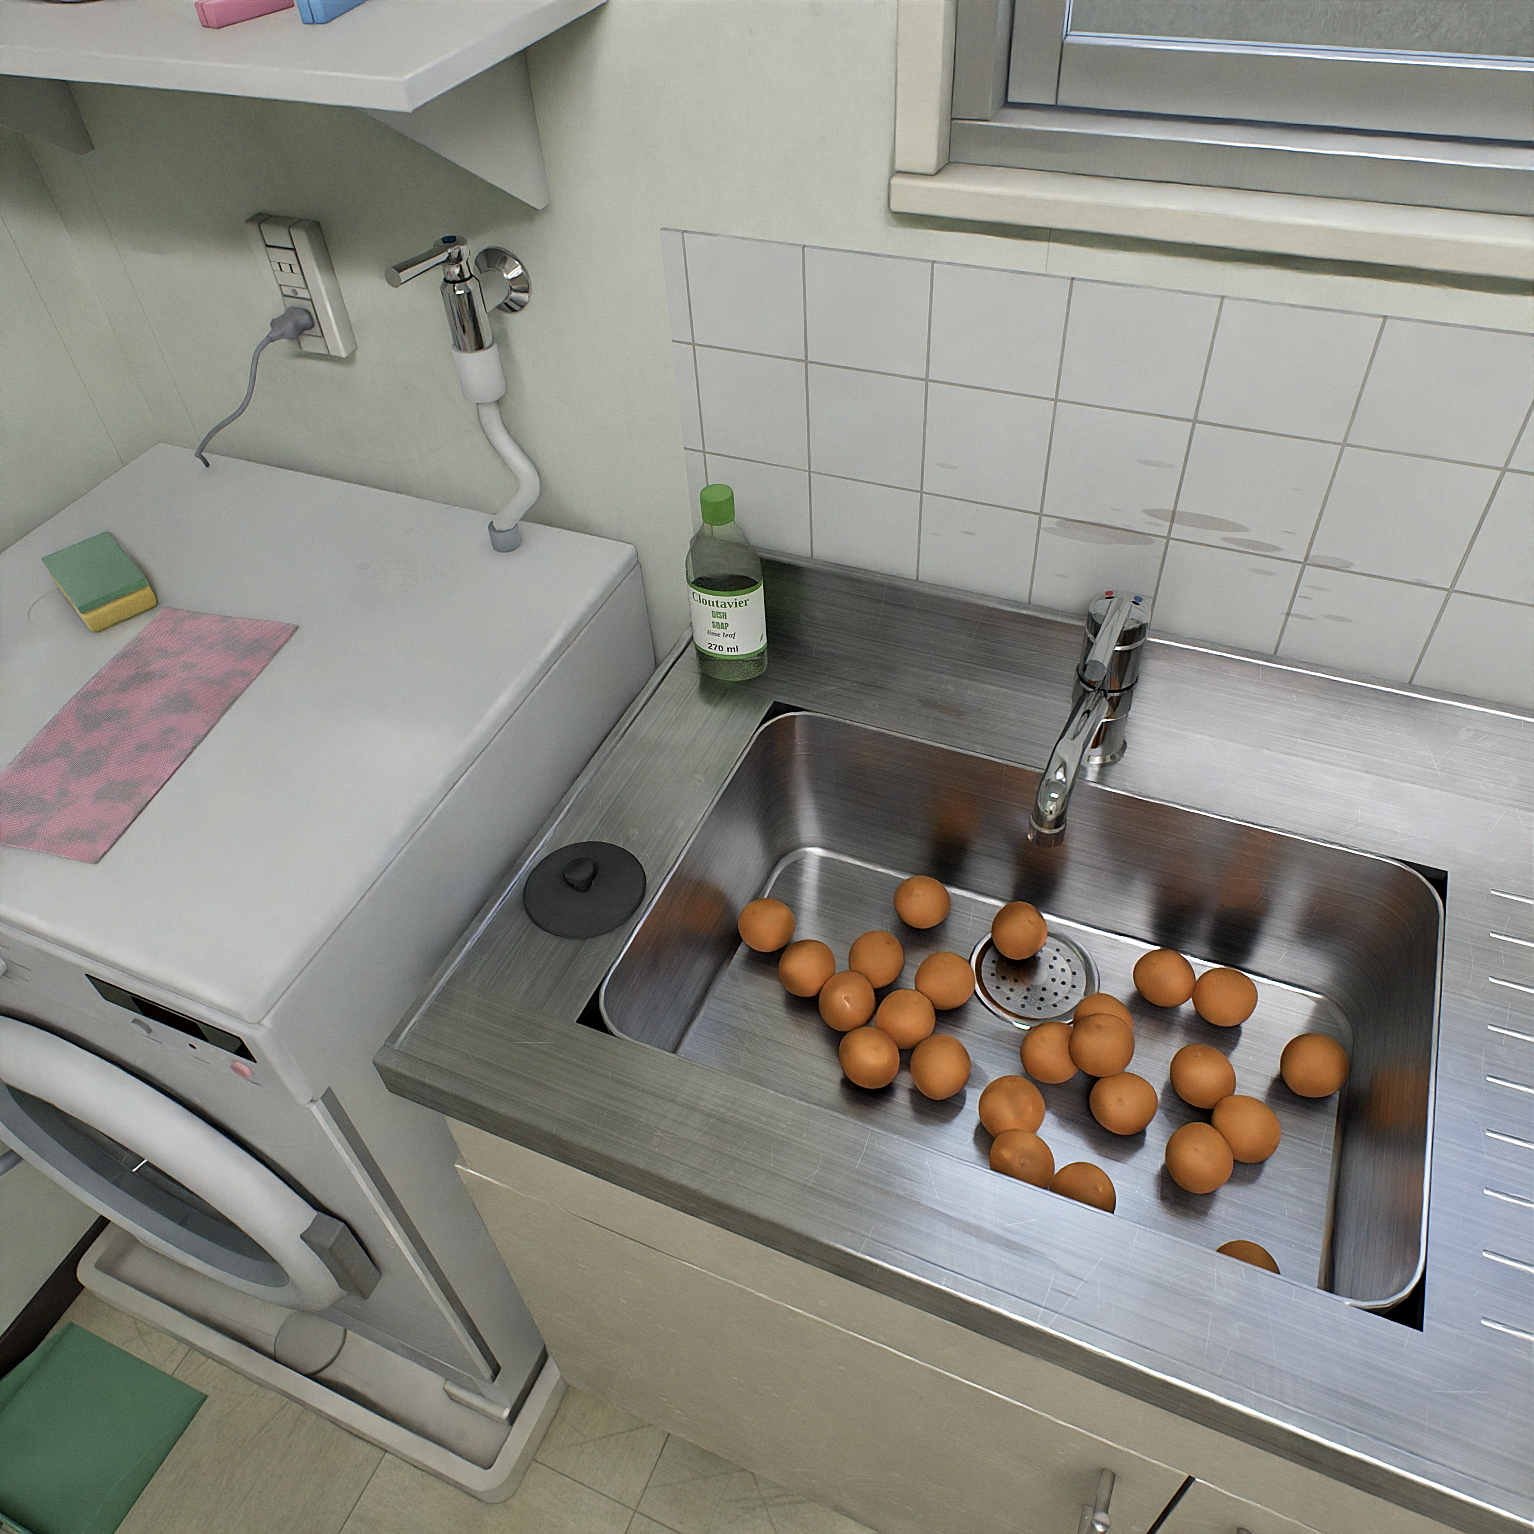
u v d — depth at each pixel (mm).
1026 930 1048
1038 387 889
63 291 1211
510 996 881
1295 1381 671
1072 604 1008
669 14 820
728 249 914
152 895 850
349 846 872
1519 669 886
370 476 1265
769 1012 1057
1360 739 969
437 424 1173
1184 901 1036
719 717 1079
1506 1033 815
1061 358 866
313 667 1018
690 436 1050
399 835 885
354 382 1180
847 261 882
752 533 1097
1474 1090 787
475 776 961
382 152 987
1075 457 915
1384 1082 888
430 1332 1243
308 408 1232
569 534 1136
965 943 1097
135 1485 1388
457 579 1095
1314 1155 938
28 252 1168
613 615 1111
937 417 940
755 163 866
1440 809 957
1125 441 890
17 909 848
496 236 998
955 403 925
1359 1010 1001
